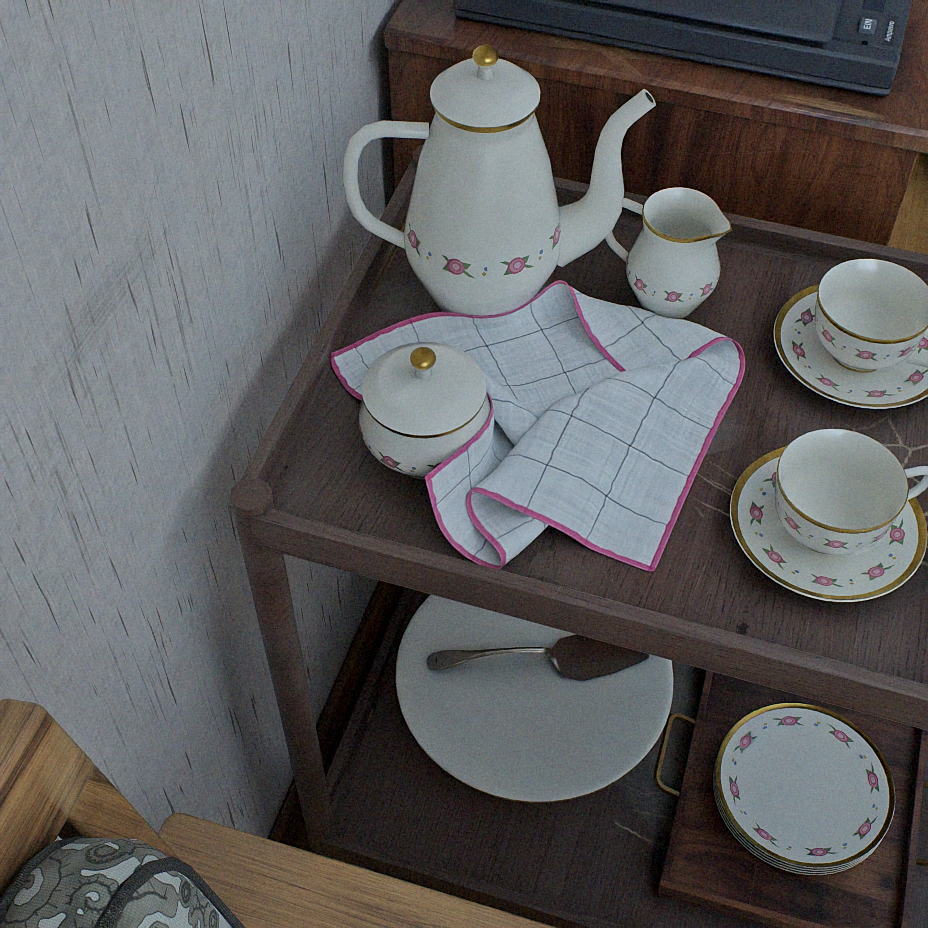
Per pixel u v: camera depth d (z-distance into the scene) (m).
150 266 0.897
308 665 1.516
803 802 1.441
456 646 1.473
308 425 1.048
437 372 0.964
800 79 1.129
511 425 1.017
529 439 1.003
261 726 1.398
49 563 0.862
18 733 0.731
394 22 1.191
